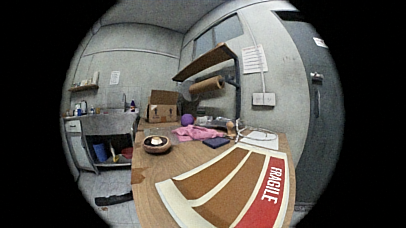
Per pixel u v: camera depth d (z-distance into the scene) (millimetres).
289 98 332
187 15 817
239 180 108
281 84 364
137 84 1097
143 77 1147
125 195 300
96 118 385
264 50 394
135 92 1092
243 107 620
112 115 548
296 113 297
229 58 599
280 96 384
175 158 188
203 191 91
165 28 1101
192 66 800
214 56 596
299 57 181
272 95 411
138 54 957
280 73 351
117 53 642
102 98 655
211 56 599
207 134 331
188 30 1317
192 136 335
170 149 233
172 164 162
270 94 421
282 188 55
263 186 79
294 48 182
